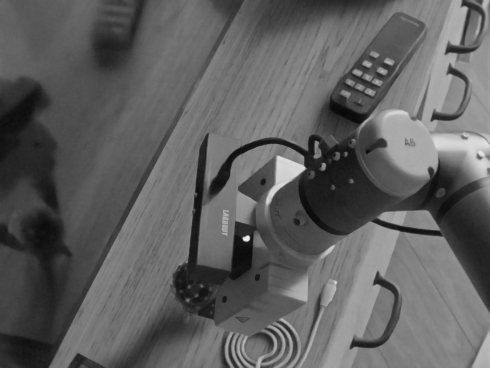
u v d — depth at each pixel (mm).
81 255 855
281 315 824
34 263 760
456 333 1515
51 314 825
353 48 1155
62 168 760
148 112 914
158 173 1054
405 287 1563
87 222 846
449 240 760
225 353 931
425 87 1135
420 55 1149
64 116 735
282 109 1103
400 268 1583
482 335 1512
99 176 842
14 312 748
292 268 810
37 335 807
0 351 742
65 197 783
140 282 979
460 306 1542
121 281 980
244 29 1173
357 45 1158
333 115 1098
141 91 879
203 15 984
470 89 1455
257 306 811
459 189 754
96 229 872
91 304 965
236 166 818
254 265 822
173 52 931
